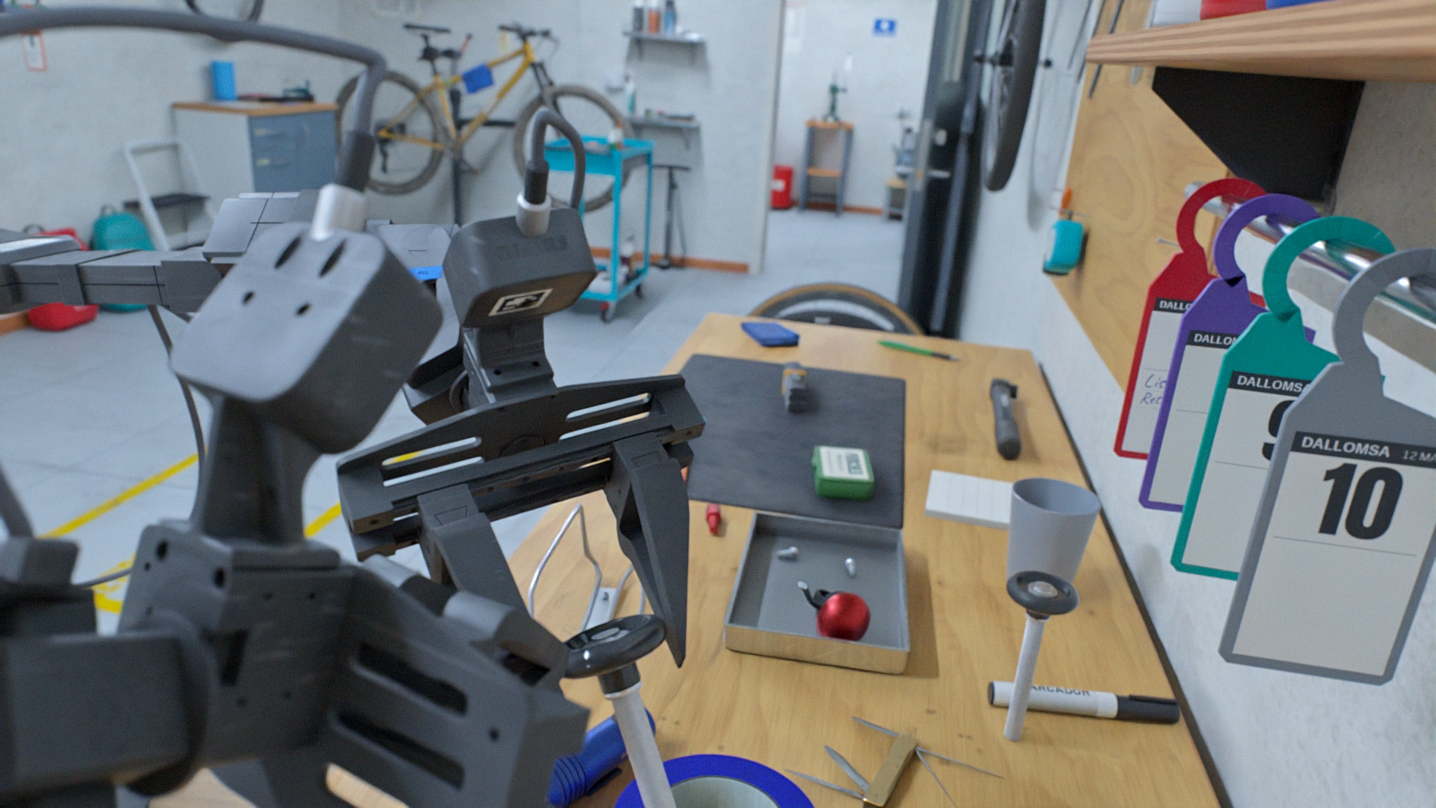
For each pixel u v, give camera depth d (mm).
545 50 6027
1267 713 616
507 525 2813
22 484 2844
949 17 2840
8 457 3005
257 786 245
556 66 6047
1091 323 1188
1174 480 563
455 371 424
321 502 2867
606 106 5452
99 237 4358
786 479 1048
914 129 6914
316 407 210
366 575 237
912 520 982
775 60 5783
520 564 847
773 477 1051
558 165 4713
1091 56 685
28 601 202
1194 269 601
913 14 8431
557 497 417
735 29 5780
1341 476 390
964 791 619
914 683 723
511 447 409
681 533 388
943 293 5172
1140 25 1133
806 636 728
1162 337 617
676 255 6293
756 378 1366
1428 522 389
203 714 207
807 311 2656
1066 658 768
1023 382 1445
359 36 6217
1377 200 561
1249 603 414
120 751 195
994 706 704
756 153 5991
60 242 533
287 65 5753
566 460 400
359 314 214
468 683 218
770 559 880
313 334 211
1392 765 474
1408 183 529
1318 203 622
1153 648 792
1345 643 412
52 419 3301
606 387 408
